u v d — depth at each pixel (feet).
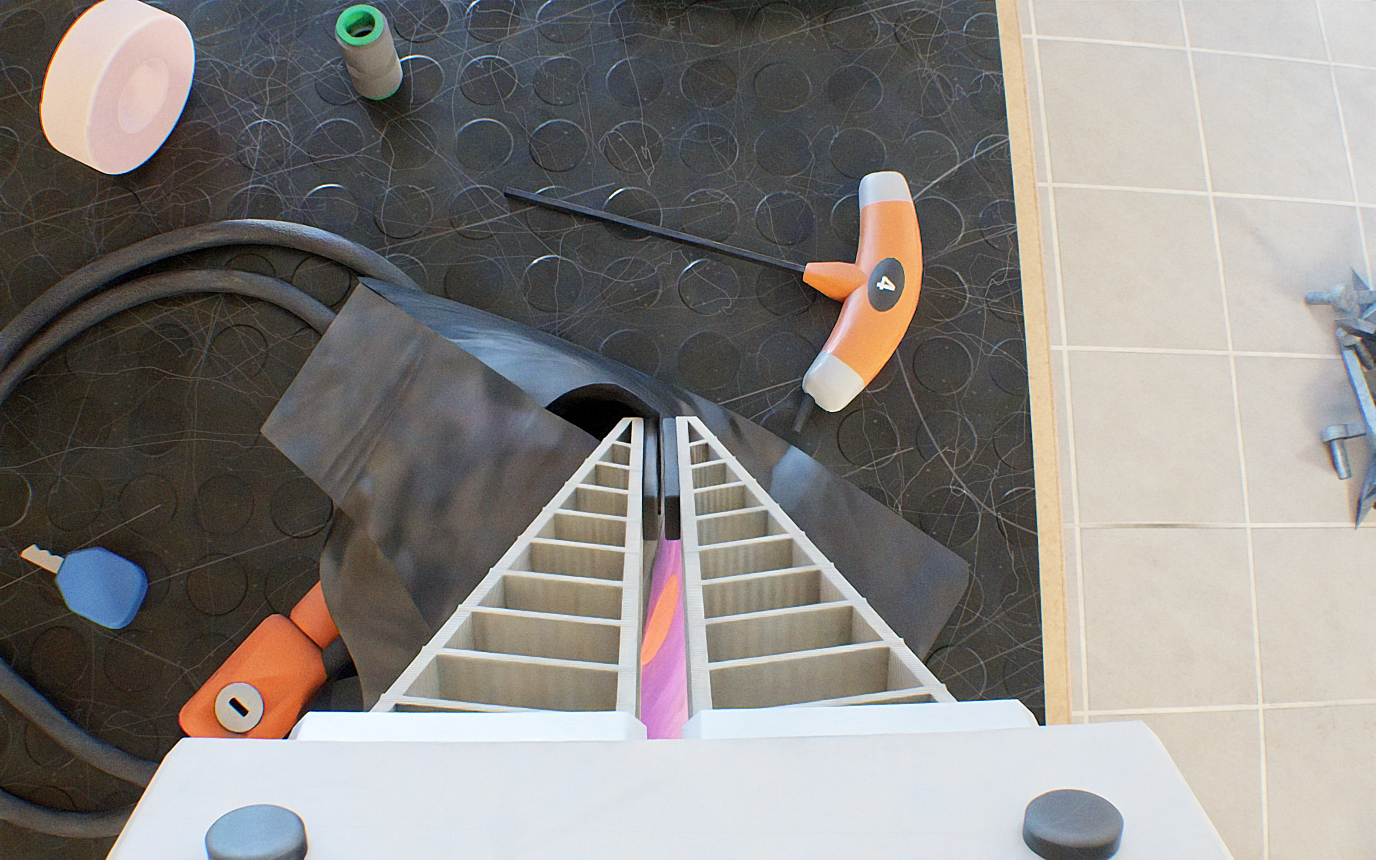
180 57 1.694
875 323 1.666
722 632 0.423
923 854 0.248
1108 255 5.005
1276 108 5.227
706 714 0.348
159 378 1.672
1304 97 5.250
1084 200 5.062
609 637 0.422
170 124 1.751
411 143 1.774
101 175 1.745
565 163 1.775
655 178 1.774
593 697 0.394
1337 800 4.482
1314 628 4.650
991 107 1.827
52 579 1.597
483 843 0.252
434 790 0.269
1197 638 4.624
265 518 1.631
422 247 1.734
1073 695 4.553
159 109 1.708
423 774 0.275
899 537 1.649
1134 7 5.319
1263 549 4.722
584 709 0.396
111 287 1.702
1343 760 4.522
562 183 1.767
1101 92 5.197
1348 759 4.524
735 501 0.556
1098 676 4.574
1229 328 4.949
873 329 1.664
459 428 0.840
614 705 0.393
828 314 1.733
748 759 0.281
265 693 1.484
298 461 0.986
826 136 1.803
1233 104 5.219
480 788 0.270
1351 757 4.526
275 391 1.674
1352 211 5.117
